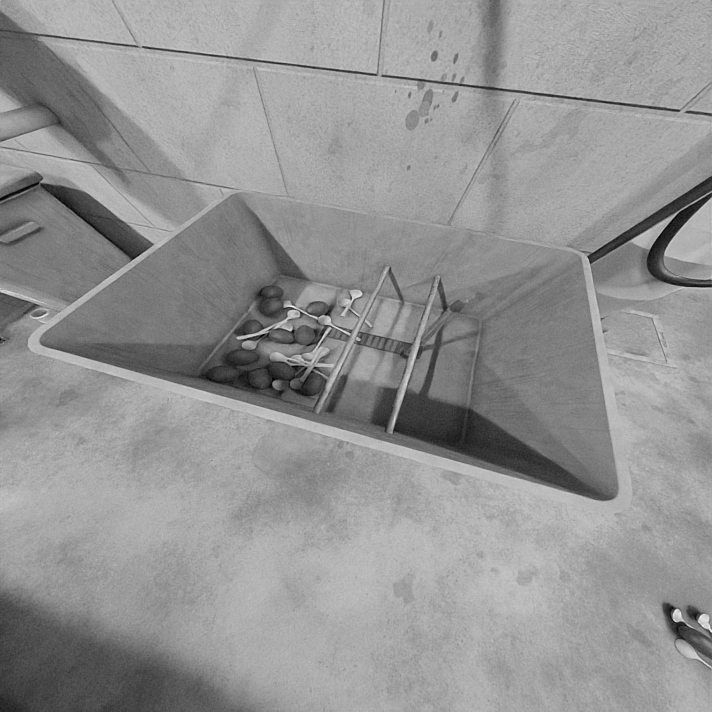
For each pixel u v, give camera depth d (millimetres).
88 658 530
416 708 510
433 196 403
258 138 386
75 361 254
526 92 262
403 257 501
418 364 565
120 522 656
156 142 441
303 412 310
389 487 723
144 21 287
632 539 677
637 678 543
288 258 613
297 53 279
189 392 241
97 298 308
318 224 475
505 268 457
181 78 334
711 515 715
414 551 646
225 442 772
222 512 676
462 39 239
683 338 1066
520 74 251
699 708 524
